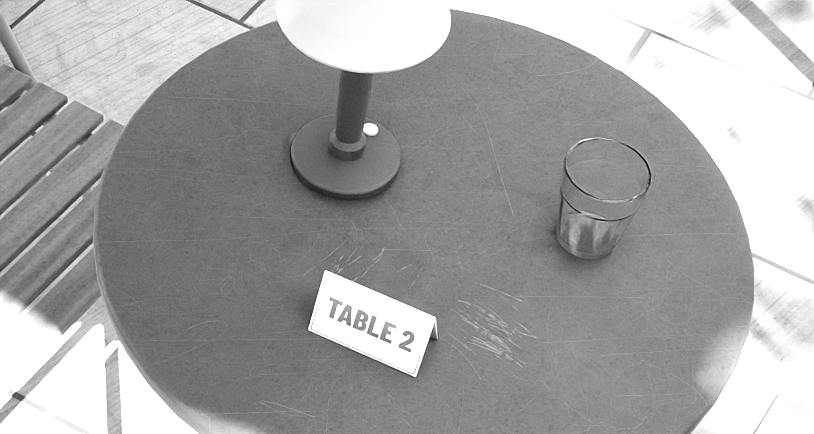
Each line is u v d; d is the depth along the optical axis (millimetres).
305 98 1420
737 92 2556
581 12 2653
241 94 1414
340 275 1280
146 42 2475
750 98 2549
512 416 1203
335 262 1289
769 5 2724
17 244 1574
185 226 1298
